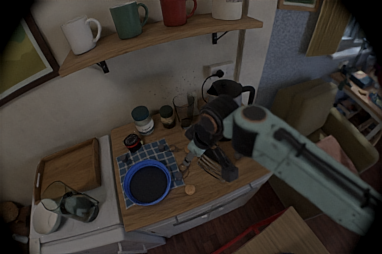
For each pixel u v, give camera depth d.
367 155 0.850
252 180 0.573
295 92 0.956
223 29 0.437
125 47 0.381
